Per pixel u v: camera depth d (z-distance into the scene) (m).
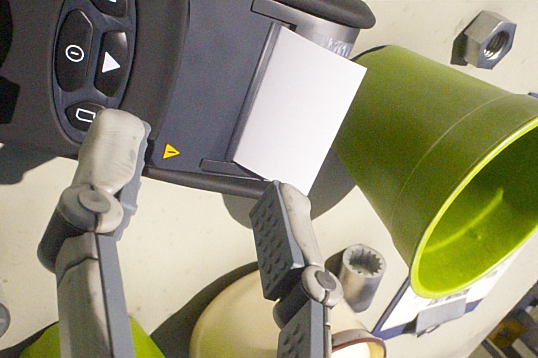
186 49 0.175
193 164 0.206
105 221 0.098
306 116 0.196
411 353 0.710
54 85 0.170
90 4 0.158
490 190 0.305
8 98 0.168
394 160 0.241
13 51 0.160
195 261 0.319
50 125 0.177
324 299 0.124
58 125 0.178
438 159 0.220
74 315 0.086
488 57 0.328
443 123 0.229
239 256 0.341
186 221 0.291
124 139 0.120
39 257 0.103
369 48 0.282
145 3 0.160
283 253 0.134
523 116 0.214
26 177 0.220
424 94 0.244
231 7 0.171
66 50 0.163
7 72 0.163
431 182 0.220
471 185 0.311
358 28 0.198
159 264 0.303
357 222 0.397
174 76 0.176
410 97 0.246
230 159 0.212
